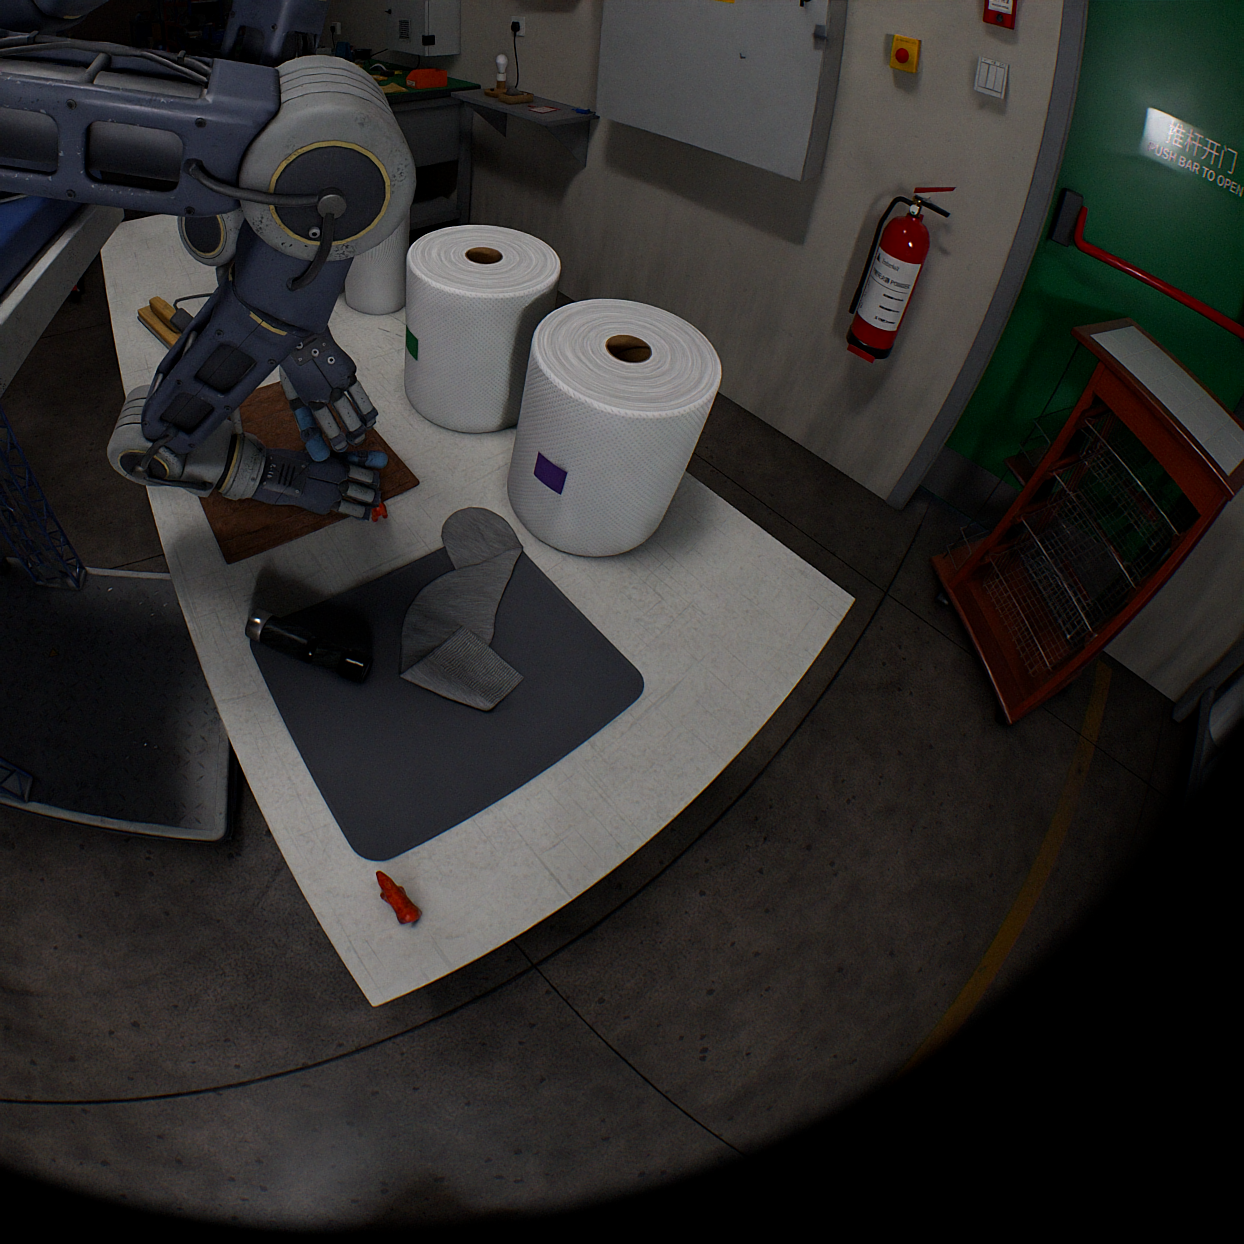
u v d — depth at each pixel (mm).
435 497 613
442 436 708
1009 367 895
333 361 469
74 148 274
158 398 412
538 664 404
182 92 301
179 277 1122
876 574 957
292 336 378
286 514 590
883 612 846
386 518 588
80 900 449
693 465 1503
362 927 192
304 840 263
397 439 707
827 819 443
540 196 2552
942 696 551
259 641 429
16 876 456
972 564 717
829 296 1369
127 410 465
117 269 1154
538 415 515
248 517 584
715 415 1691
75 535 1336
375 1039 243
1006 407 894
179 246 1255
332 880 230
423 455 678
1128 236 541
